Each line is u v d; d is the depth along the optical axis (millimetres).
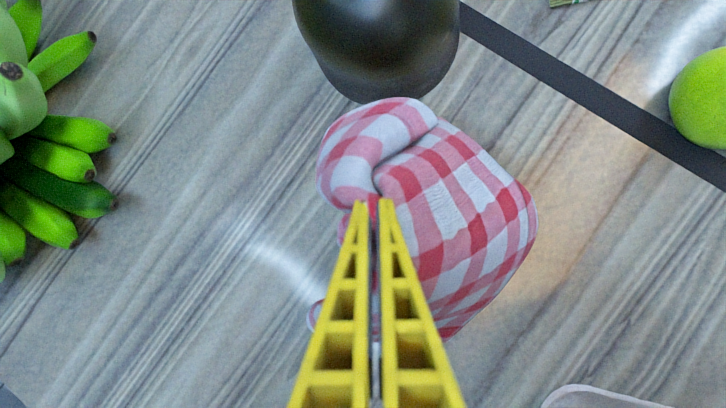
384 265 137
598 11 382
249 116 424
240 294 404
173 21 451
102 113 451
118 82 453
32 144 429
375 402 374
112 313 423
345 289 131
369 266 138
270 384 390
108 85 454
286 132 416
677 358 341
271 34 431
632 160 363
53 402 422
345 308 137
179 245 420
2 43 357
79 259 436
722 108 311
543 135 377
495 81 390
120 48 457
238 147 422
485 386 361
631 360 346
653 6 376
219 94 432
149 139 439
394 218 153
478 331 367
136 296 421
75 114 456
